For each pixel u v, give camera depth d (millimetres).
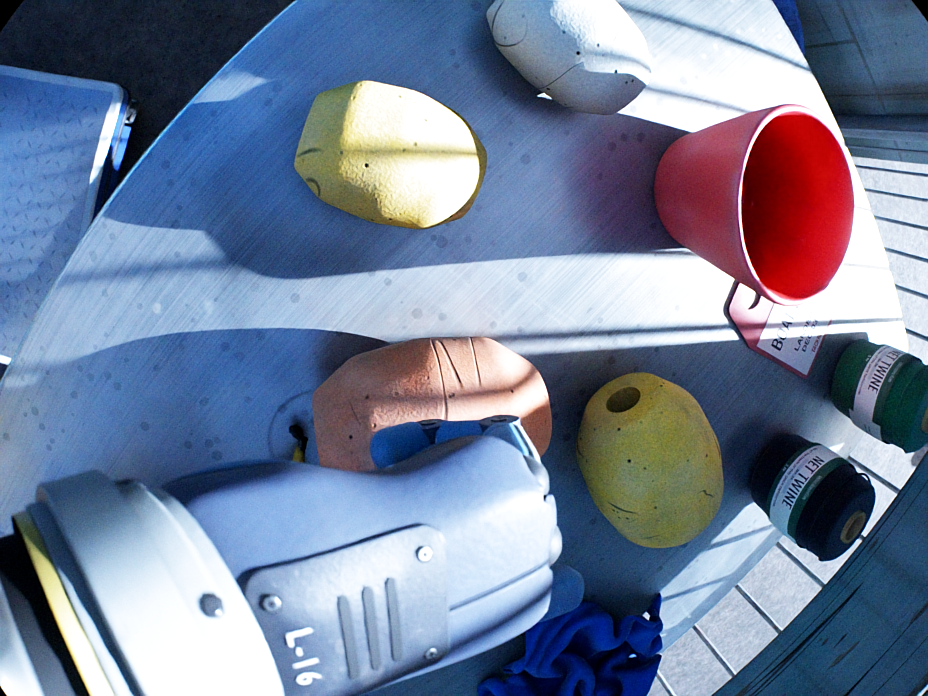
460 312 310
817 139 239
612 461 291
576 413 353
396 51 254
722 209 236
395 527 98
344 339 298
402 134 211
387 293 296
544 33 217
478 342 265
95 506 63
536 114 283
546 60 228
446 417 234
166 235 254
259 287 277
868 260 389
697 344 361
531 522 116
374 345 304
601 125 294
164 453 291
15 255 771
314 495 94
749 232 319
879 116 890
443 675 409
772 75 309
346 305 292
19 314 808
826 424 436
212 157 248
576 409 352
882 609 349
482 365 251
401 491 103
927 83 749
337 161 212
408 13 248
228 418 295
